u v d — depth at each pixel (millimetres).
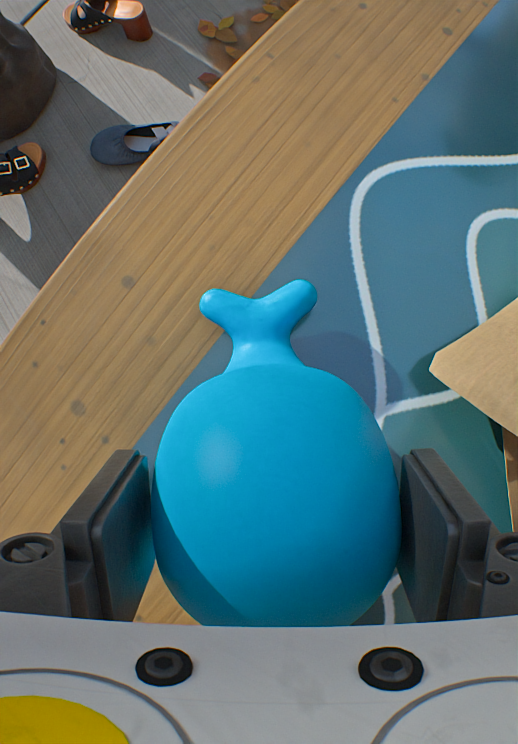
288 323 157
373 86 175
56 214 1107
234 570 99
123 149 1064
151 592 169
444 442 167
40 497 172
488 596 68
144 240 175
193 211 175
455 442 167
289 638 53
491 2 176
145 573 120
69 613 70
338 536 100
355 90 175
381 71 175
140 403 172
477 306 169
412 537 112
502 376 141
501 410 137
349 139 174
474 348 154
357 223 172
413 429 168
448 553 88
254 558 98
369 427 118
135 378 173
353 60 176
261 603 100
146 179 176
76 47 1129
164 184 176
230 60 1105
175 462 113
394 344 170
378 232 172
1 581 73
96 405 173
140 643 52
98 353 174
